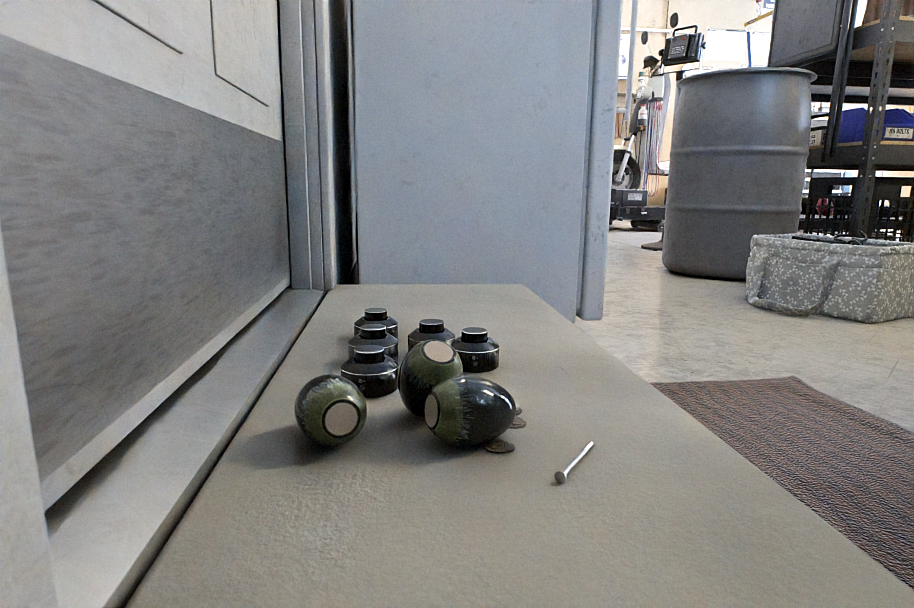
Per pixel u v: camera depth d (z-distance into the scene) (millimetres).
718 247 2082
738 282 2075
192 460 369
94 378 334
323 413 369
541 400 486
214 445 394
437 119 1143
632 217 4364
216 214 565
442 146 1155
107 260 351
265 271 773
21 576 165
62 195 304
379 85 1119
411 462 374
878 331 1372
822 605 248
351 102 1635
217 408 450
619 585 260
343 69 1393
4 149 259
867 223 2042
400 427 428
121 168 370
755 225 2031
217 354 586
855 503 602
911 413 864
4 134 259
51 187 294
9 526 161
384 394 489
